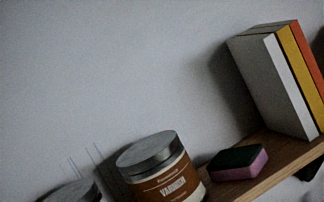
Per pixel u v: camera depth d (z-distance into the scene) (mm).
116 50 866
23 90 826
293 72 778
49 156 850
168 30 890
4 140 825
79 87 853
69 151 859
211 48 918
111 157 883
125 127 885
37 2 818
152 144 782
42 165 848
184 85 910
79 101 856
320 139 786
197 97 920
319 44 986
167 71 897
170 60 897
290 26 765
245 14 932
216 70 926
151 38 882
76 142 861
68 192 763
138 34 874
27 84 827
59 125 850
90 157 872
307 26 974
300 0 963
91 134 868
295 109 783
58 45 835
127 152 809
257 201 981
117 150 885
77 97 854
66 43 839
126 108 882
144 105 891
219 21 917
